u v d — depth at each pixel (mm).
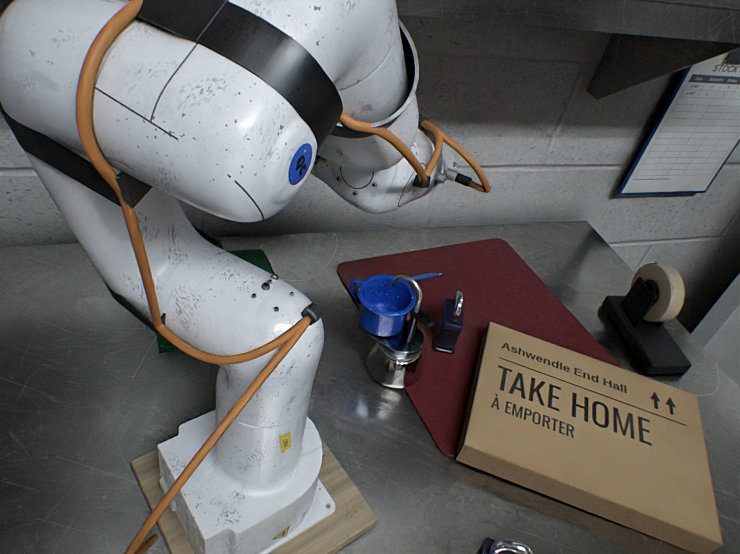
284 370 416
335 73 282
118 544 556
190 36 247
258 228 960
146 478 590
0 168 768
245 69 243
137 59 249
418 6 498
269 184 257
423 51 833
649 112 1044
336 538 578
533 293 950
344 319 834
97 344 725
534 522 649
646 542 656
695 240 1364
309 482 538
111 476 603
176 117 242
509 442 677
